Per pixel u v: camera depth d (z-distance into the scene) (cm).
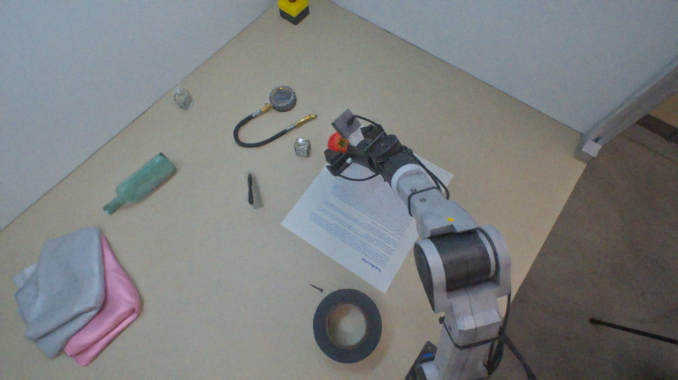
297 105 92.9
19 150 73.1
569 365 138.3
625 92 73.2
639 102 69.1
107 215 80.8
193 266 75.5
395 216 79.3
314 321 65.8
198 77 97.6
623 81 71.8
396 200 80.9
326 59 99.4
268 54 100.7
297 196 81.9
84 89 76.8
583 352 140.1
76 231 76.9
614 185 170.1
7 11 58.8
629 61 68.3
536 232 77.1
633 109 71.8
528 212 79.1
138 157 87.2
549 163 84.2
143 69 85.6
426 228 39.9
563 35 72.5
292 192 82.3
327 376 66.2
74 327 67.0
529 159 84.7
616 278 151.8
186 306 72.0
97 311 68.1
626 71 70.0
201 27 92.3
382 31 103.6
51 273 72.6
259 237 77.9
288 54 100.5
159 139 89.3
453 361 42.8
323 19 106.2
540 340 142.2
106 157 87.3
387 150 55.8
